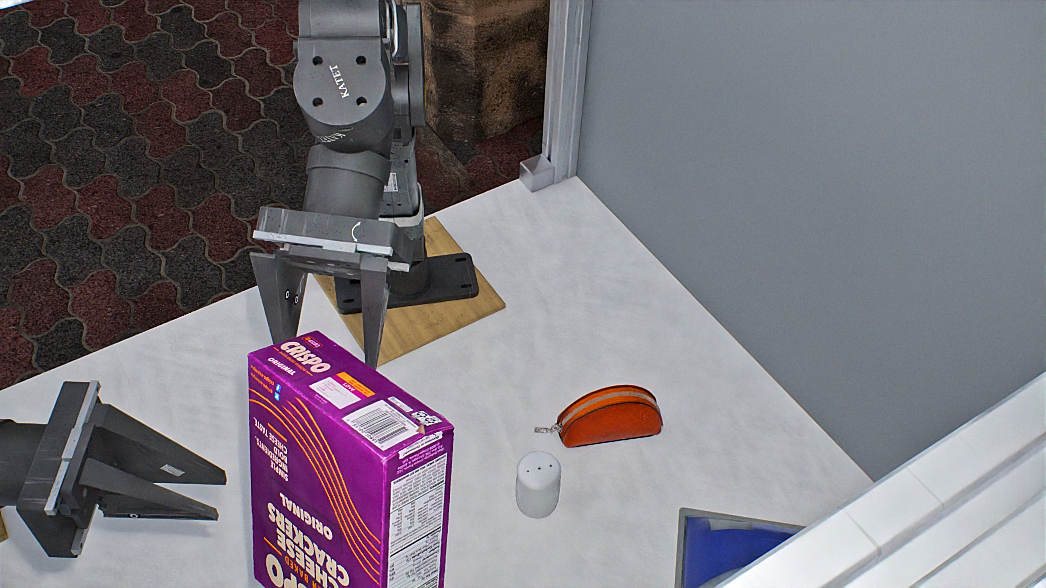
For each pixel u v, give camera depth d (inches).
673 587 41.56
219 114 110.54
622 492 44.49
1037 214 31.96
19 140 106.57
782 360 47.66
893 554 9.81
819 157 39.76
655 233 53.24
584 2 49.25
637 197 53.37
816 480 45.20
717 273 49.55
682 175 48.78
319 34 28.05
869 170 37.65
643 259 54.12
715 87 43.76
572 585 41.48
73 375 47.85
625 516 43.70
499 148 108.03
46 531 25.13
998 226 33.48
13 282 93.20
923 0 32.48
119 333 89.60
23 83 113.13
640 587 41.52
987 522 10.07
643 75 48.26
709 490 44.69
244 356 48.92
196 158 105.47
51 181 102.52
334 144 26.52
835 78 37.28
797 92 39.37
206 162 105.10
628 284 52.86
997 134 32.06
